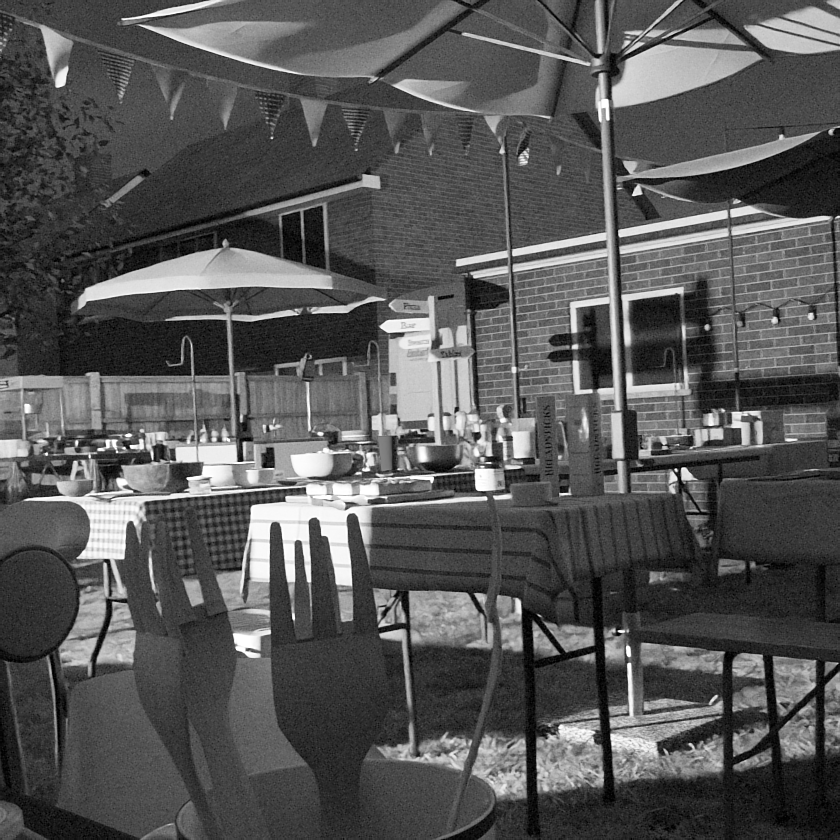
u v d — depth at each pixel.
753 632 2.548
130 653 5.110
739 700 3.782
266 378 14.983
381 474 4.631
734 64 4.287
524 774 3.167
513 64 4.308
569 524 2.514
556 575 2.454
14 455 10.469
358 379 16.064
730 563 7.309
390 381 14.507
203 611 0.347
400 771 0.358
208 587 0.349
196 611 0.346
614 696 3.792
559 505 2.617
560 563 2.463
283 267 9.174
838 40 3.987
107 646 5.432
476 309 11.612
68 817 0.583
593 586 2.860
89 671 4.298
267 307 11.127
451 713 3.808
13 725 1.378
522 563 2.503
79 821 0.576
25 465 12.731
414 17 3.859
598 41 3.549
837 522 2.682
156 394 13.896
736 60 4.268
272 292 10.802
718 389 9.770
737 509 2.860
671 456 5.796
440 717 3.811
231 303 9.907
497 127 6.511
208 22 3.632
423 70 4.241
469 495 3.172
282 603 0.270
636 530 2.674
